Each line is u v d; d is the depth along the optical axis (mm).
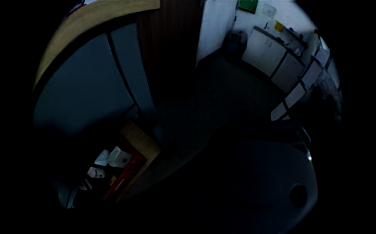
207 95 1124
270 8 529
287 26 593
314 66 147
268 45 1049
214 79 1300
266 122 81
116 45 69
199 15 668
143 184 603
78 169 69
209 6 630
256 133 72
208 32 1034
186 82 1211
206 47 1280
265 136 61
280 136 51
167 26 535
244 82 1366
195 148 804
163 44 643
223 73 1414
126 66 99
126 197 509
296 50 741
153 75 783
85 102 67
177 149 788
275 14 579
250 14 1005
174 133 858
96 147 109
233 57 1813
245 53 1485
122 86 107
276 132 59
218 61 1623
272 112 623
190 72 1334
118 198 373
